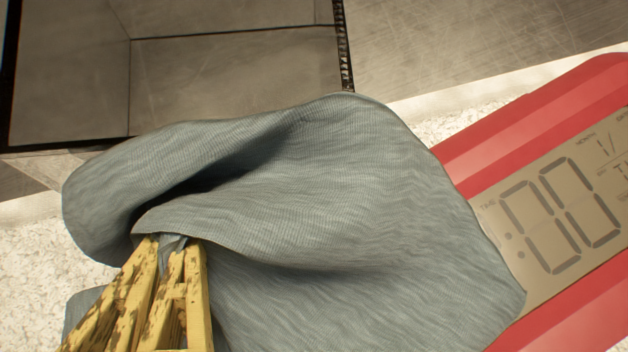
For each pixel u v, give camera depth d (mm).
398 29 208
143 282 95
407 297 126
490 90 195
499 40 207
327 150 106
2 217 177
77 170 108
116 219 103
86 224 106
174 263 99
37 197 180
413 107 192
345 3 212
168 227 96
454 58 204
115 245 114
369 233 103
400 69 203
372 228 102
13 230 176
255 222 96
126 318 88
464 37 208
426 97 193
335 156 106
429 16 211
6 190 185
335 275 117
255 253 96
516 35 208
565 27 209
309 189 104
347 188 102
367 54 205
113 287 94
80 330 86
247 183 110
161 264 100
